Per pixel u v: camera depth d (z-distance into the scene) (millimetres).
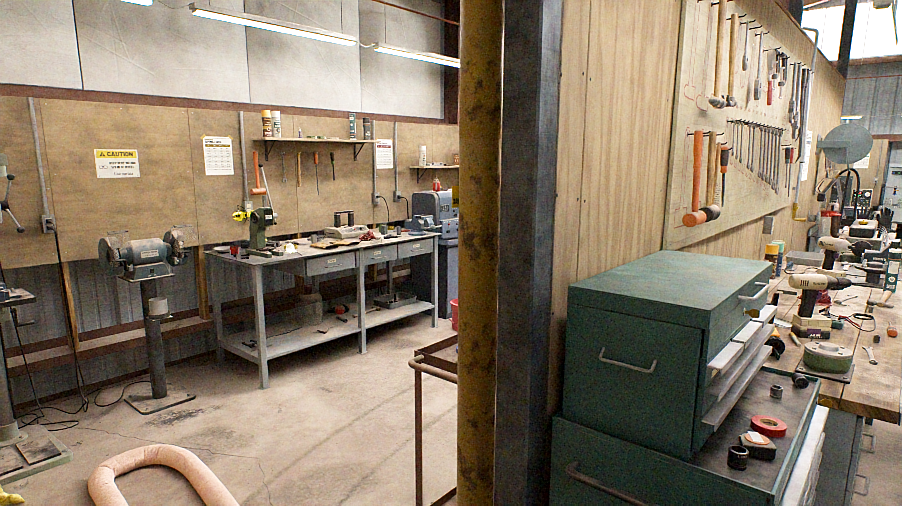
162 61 3726
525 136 1198
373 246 4379
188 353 4196
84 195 3354
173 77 3802
